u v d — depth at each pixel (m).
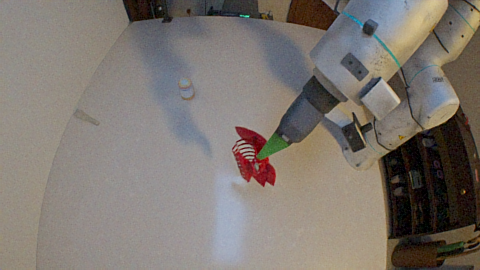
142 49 0.829
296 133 0.221
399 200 1.053
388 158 1.231
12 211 0.293
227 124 0.625
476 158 0.397
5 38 0.222
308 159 0.570
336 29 0.161
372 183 0.525
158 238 0.450
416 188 0.894
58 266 0.353
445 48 0.171
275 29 0.924
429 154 0.804
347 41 0.150
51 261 0.354
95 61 0.750
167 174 0.540
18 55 0.302
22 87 0.353
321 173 0.547
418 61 0.258
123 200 0.495
